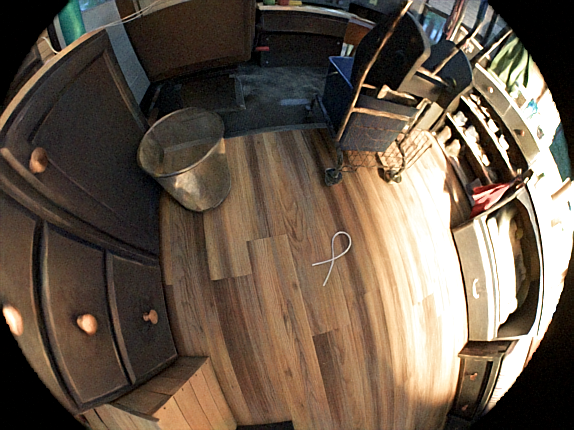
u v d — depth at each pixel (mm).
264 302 610
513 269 357
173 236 681
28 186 92
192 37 404
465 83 238
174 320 550
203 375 392
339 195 792
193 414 216
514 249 400
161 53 416
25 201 86
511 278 346
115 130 368
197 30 382
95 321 168
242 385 464
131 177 463
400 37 238
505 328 251
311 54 1172
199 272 636
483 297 452
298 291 631
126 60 613
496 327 298
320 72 1245
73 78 144
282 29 904
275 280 643
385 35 240
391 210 778
